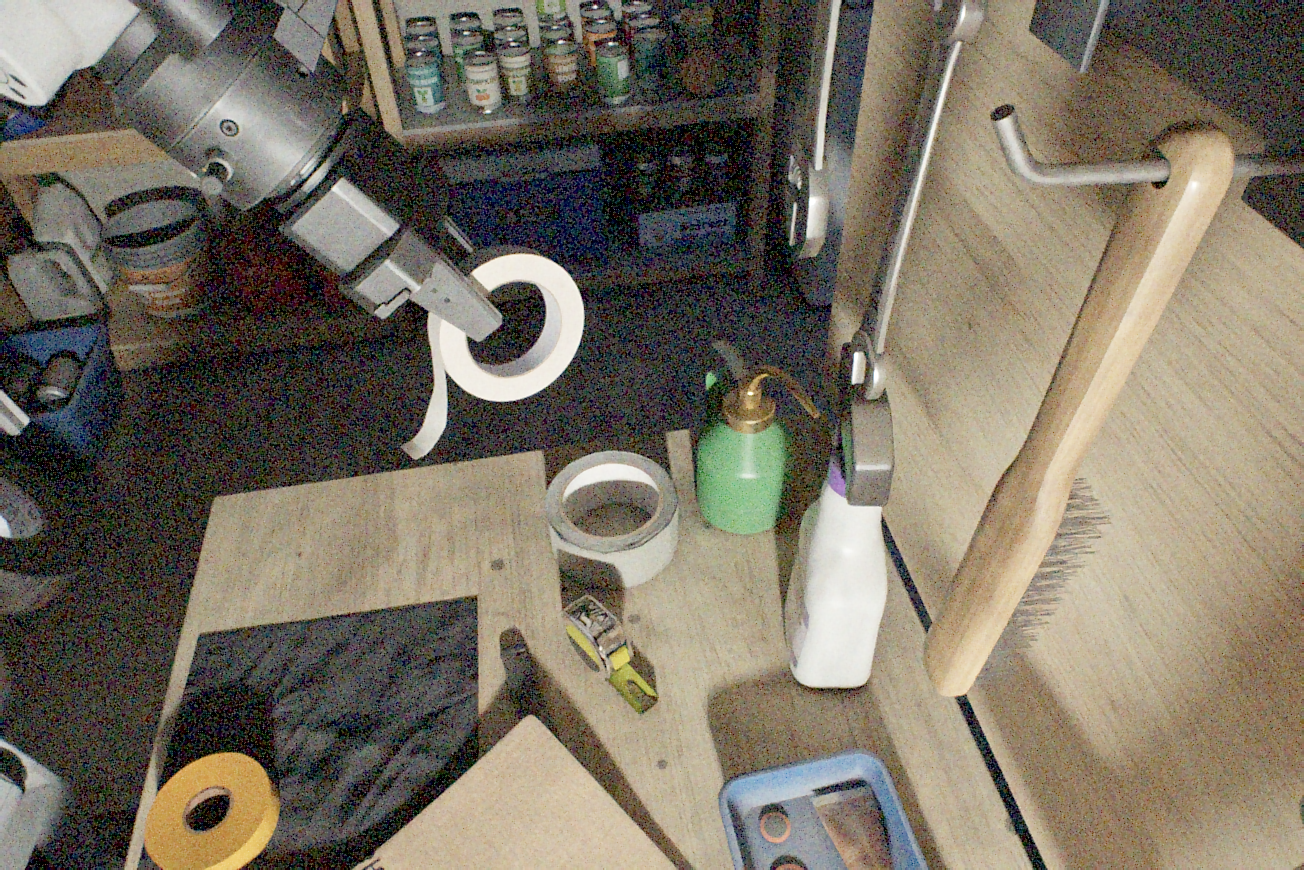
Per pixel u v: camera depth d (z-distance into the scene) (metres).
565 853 0.536
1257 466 0.299
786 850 0.540
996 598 0.344
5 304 2.104
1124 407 0.365
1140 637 0.377
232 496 0.759
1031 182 0.223
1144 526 0.364
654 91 2.106
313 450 2.072
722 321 2.380
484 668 0.635
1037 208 0.408
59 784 0.941
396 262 0.446
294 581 0.694
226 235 2.549
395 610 0.671
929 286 0.534
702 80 2.001
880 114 0.569
